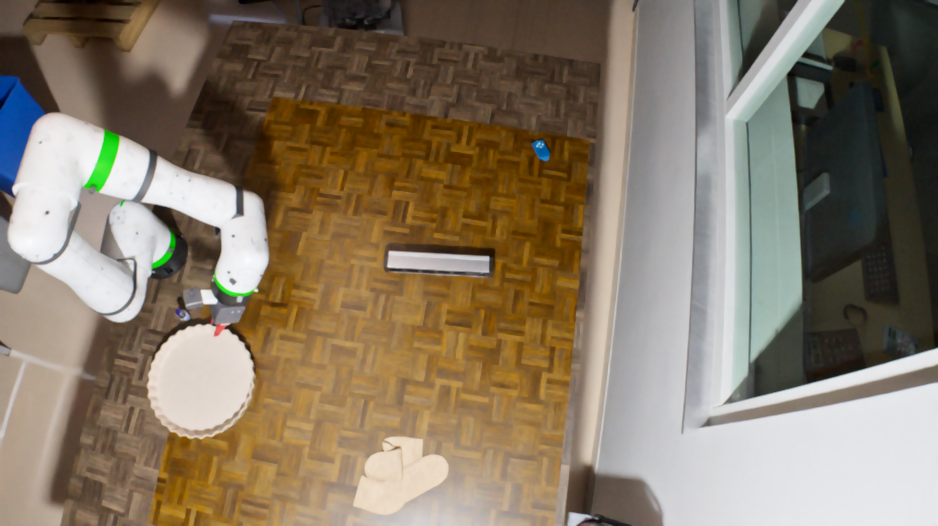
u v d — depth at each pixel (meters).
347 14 2.564
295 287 1.466
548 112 1.696
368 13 2.575
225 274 1.169
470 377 1.399
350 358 1.405
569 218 1.568
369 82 1.715
